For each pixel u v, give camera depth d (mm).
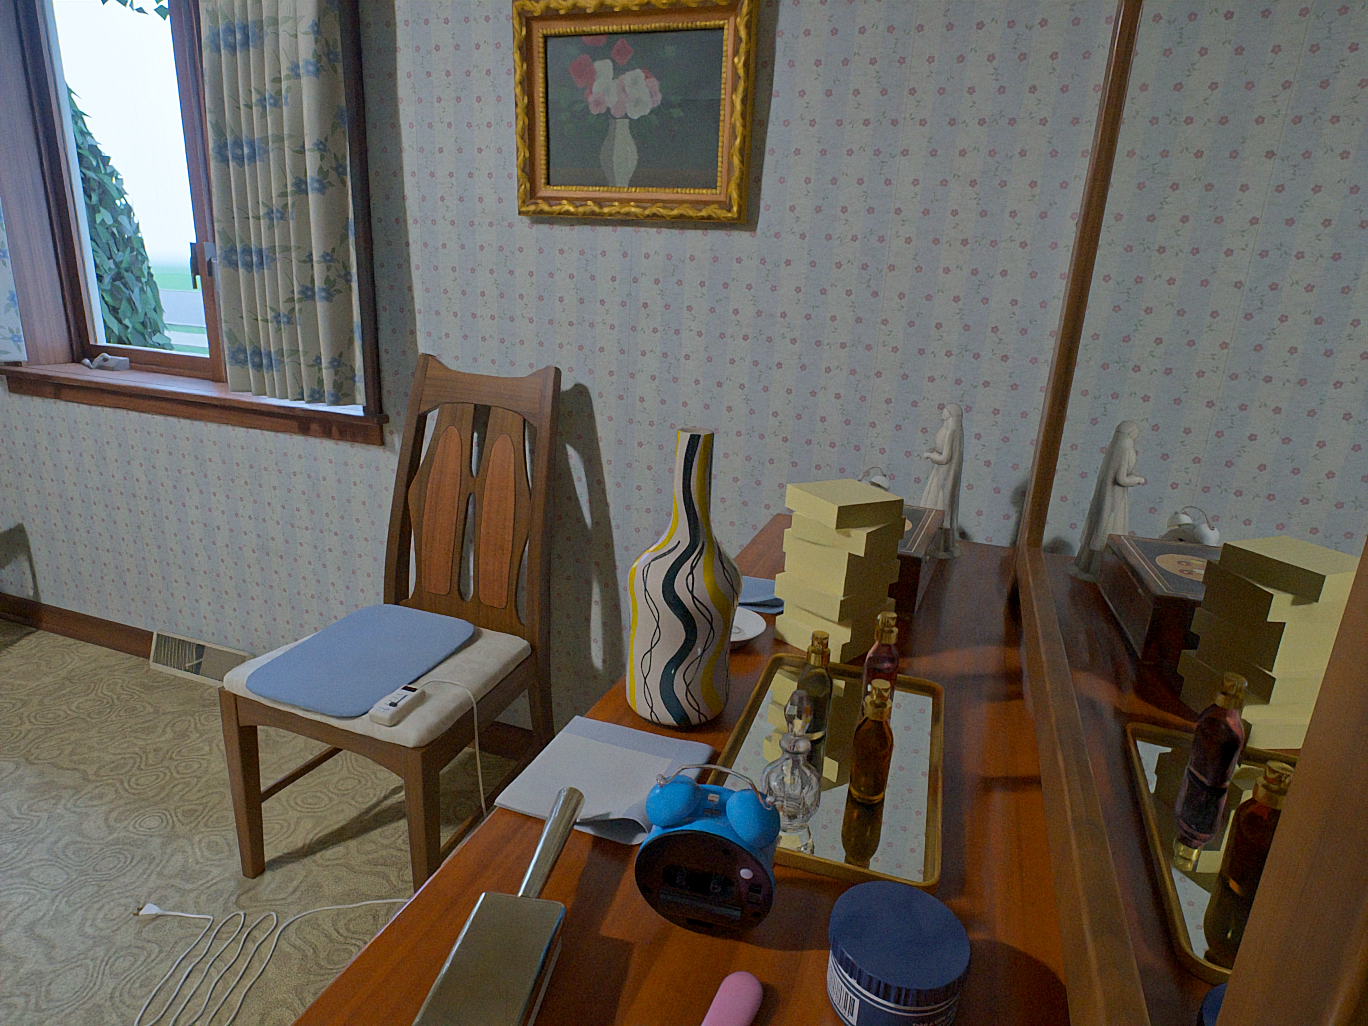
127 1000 1352
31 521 2534
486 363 1829
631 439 1754
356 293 1742
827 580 957
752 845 511
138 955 1439
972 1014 503
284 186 1683
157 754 2012
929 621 1099
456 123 1705
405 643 1612
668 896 540
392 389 1936
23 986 1366
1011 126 1364
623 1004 496
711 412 1676
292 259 1693
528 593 1713
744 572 1244
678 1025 484
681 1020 488
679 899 539
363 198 1812
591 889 587
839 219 1495
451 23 1652
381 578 2101
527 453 1853
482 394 1754
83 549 2483
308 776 1961
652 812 524
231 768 1558
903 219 1458
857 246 1496
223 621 2350
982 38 1346
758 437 1655
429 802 1393
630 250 1646
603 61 1549
